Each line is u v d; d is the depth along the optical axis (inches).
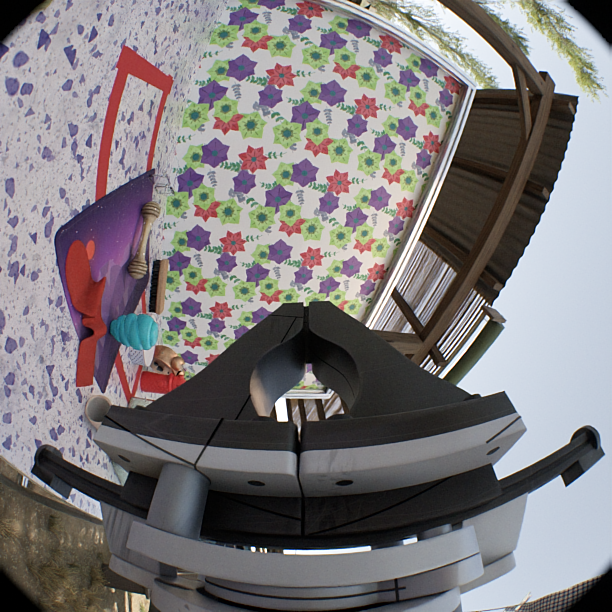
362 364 2.62
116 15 3.12
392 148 27.58
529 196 39.17
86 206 9.28
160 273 26.67
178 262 31.09
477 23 15.59
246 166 26.11
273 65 19.17
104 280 11.68
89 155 7.84
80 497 7.65
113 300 15.69
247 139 24.20
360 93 22.66
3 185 3.07
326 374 3.41
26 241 5.16
